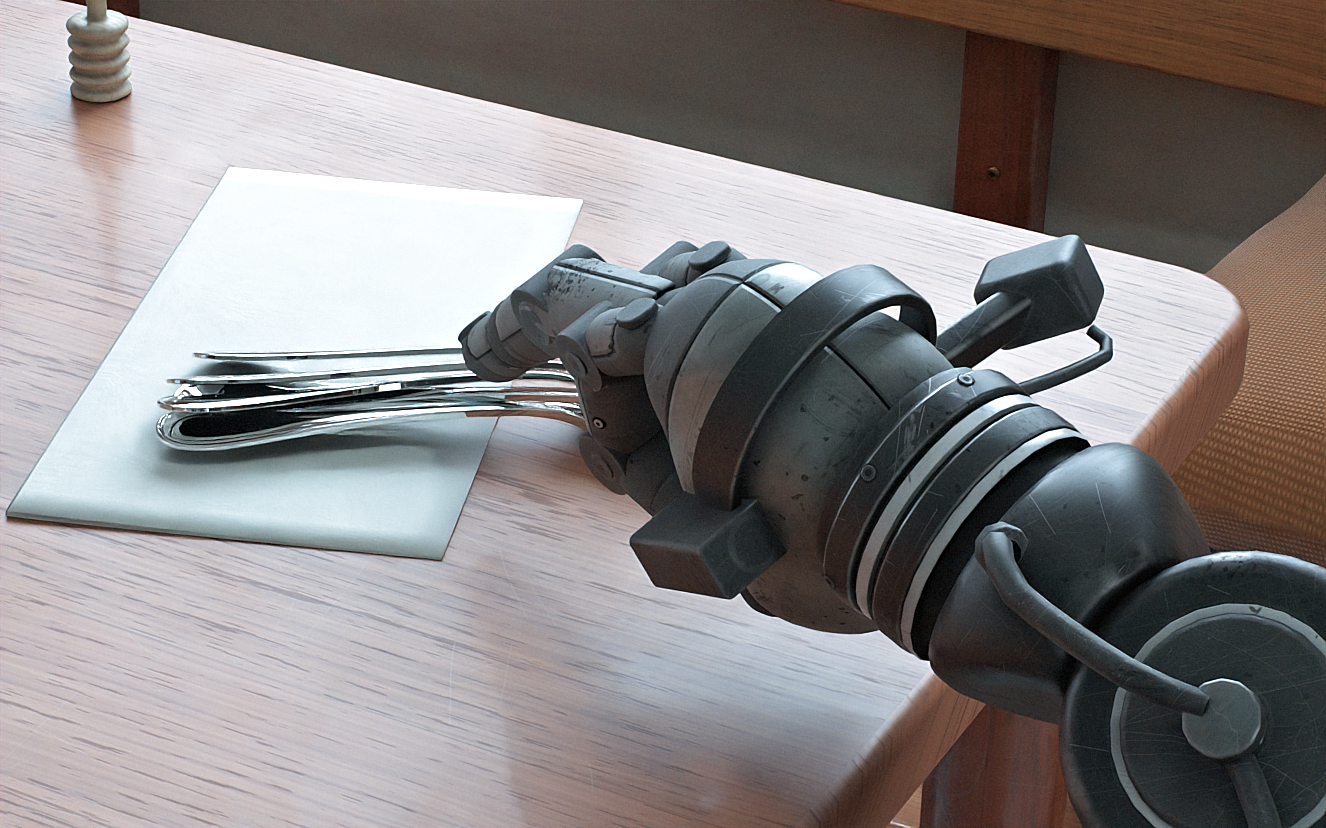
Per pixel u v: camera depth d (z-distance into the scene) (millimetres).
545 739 725
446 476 829
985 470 653
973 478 652
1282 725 604
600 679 748
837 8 1679
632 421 744
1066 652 627
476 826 694
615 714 735
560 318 750
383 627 765
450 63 1812
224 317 904
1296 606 612
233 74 1068
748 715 736
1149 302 936
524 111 1048
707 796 707
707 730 730
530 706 737
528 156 1015
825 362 678
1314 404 1171
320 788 705
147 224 962
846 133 1708
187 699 735
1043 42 1574
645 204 986
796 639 766
